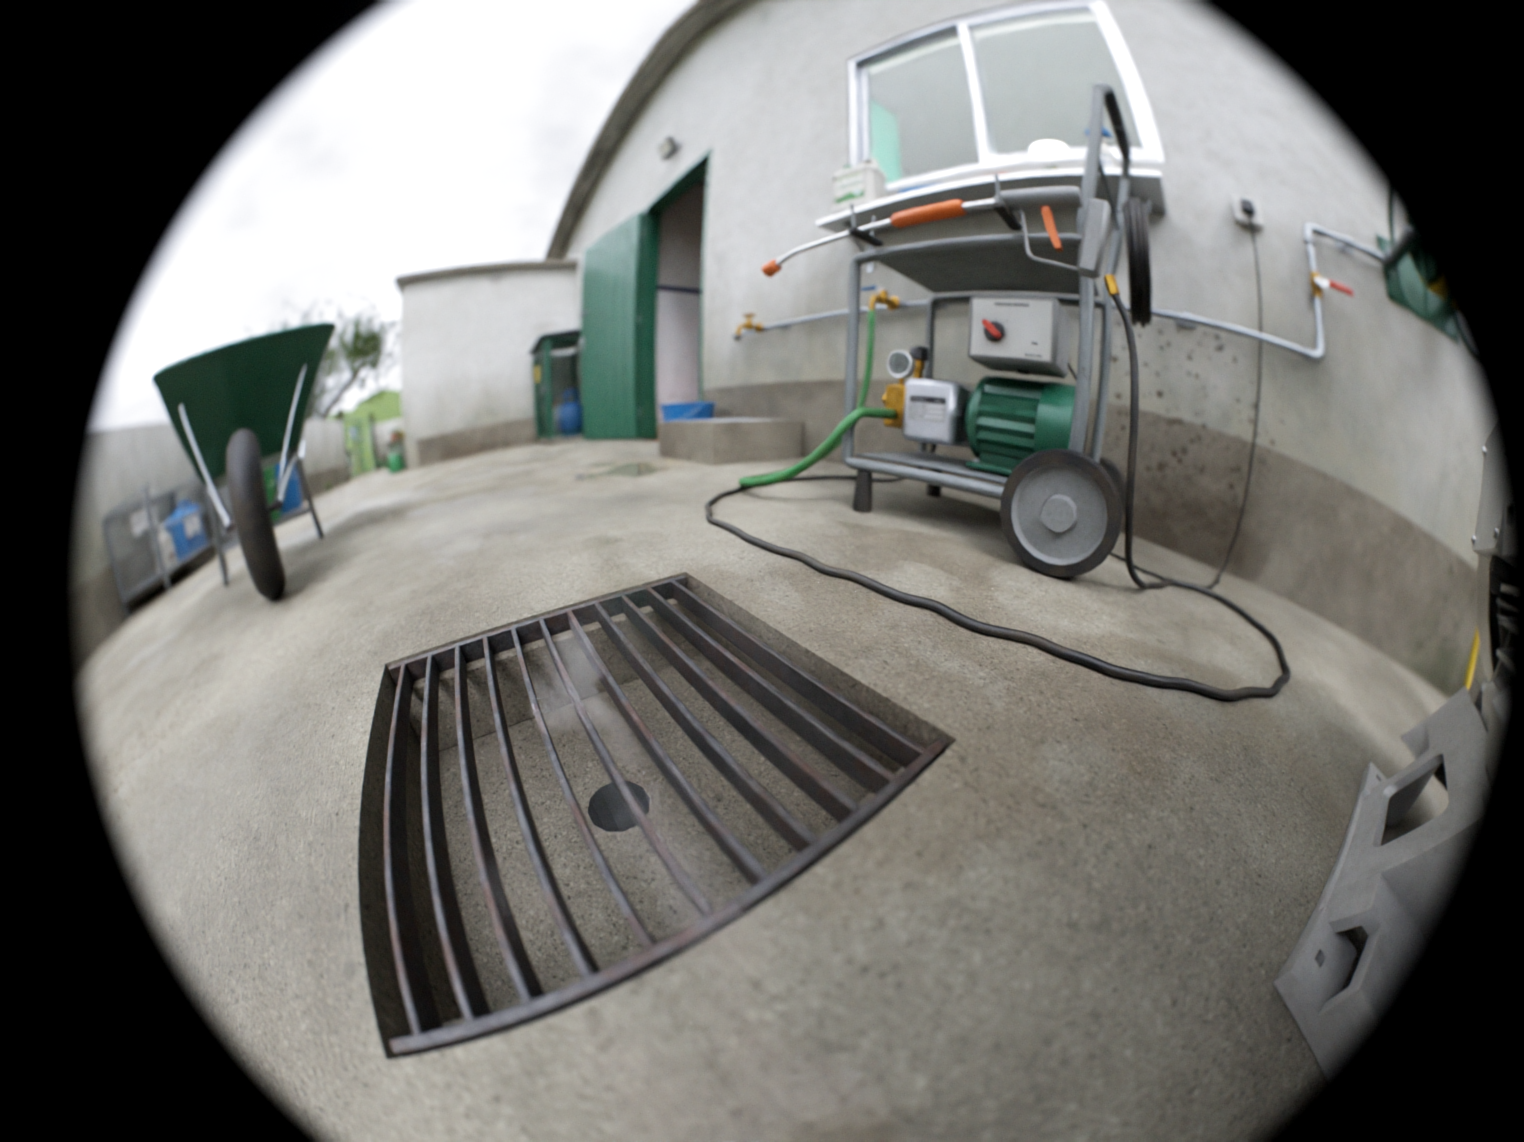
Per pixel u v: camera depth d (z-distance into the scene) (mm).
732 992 122
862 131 965
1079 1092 53
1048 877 164
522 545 644
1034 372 619
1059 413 582
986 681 333
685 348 3165
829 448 811
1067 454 489
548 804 324
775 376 1767
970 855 186
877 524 782
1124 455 834
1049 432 605
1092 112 210
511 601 445
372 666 291
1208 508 683
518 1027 87
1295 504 473
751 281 1681
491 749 371
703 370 2197
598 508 883
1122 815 190
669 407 1914
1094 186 303
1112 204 391
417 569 541
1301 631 395
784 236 1432
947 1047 93
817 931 152
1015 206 374
